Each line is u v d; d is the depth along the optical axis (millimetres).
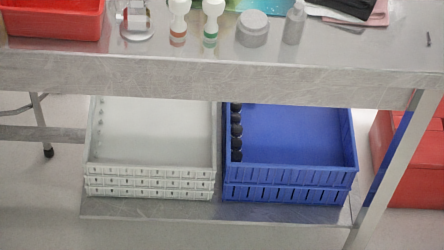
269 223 1779
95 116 1801
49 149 2037
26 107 1922
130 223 1959
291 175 1707
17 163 2039
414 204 2040
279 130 1834
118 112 1814
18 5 1281
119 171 1699
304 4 1335
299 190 1766
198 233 1959
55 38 1244
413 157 1892
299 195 1781
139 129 1789
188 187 1754
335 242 1978
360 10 1315
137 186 1746
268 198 1795
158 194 1778
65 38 1242
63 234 1923
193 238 1949
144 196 1782
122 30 1263
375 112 2257
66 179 2022
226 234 1964
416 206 2049
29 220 1939
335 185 1749
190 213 1774
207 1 1205
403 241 1998
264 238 1967
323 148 1813
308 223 1785
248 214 1786
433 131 1949
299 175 1716
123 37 1261
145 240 1933
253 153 1786
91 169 1692
